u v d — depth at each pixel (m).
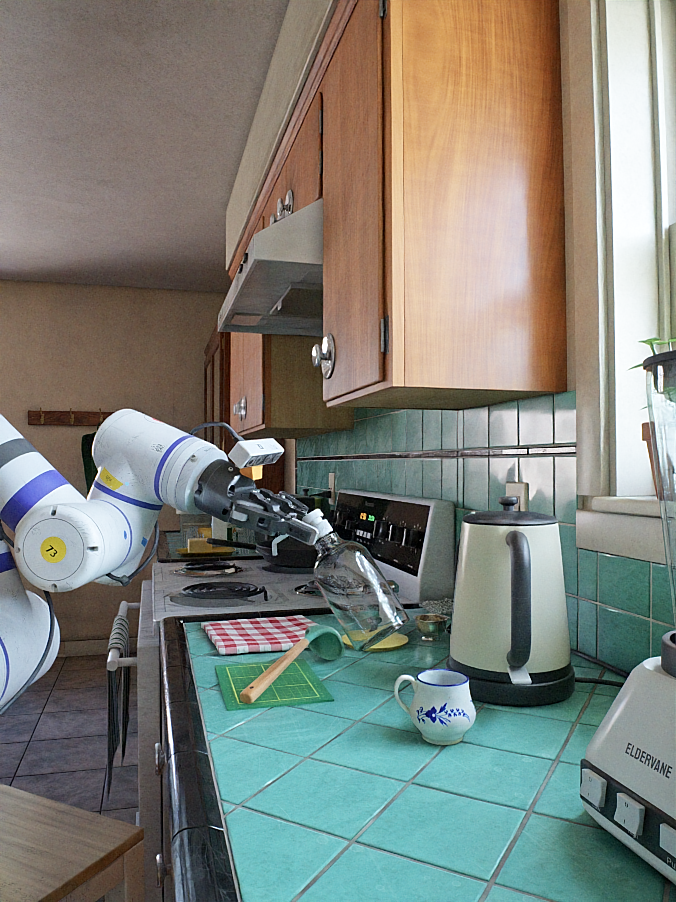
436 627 1.094
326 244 1.323
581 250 1.007
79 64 1.867
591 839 0.509
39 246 3.464
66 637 4.150
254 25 1.707
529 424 1.159
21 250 3.525
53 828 0.835
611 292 0.963
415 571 1.438
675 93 0.996
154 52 1.818
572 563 1.037
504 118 1.045
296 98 1.563
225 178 2.656
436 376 1.005
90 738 2.890
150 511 0.912
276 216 1.866
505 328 1.038
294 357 2.125
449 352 1.012
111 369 4.250
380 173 1.020
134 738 2.898
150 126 2.232
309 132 1.474
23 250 3.525
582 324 1.006
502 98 1.044
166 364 4.343
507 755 0.663
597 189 0.972
